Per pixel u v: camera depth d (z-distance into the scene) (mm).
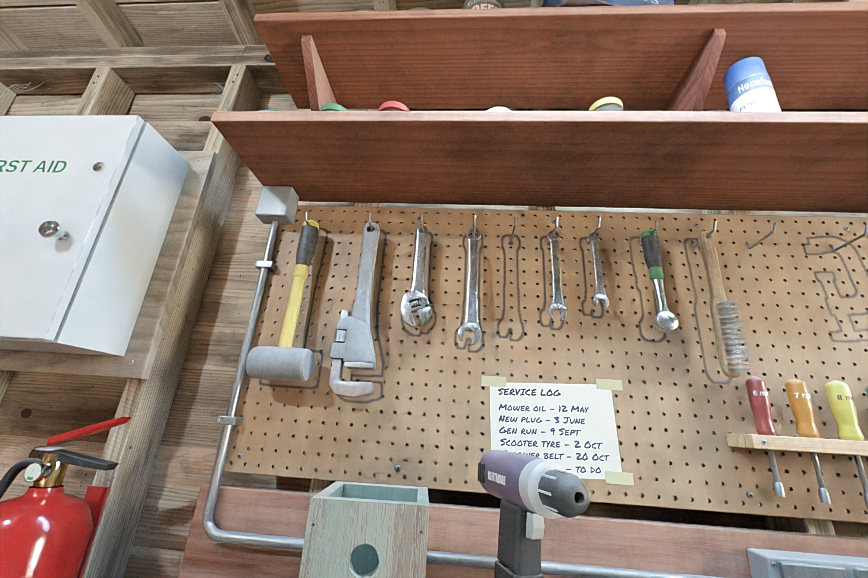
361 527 393
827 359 635
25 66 1064
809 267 692
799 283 683
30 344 643
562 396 641
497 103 882
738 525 664
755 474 584
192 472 751
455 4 996
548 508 393
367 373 676
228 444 638
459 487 604
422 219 704
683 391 632
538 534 429
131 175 721
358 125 610
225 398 799
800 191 694
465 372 666
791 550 550
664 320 620
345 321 650
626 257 721
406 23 718
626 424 620
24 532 507
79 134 725
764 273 693
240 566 588
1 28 1110
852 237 707
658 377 642
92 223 651
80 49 1076
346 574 379
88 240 644
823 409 609
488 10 699
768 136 576
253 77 1046
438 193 776
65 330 611
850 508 560
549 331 682
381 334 699
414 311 666
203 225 870
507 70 798
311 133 634
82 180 685
